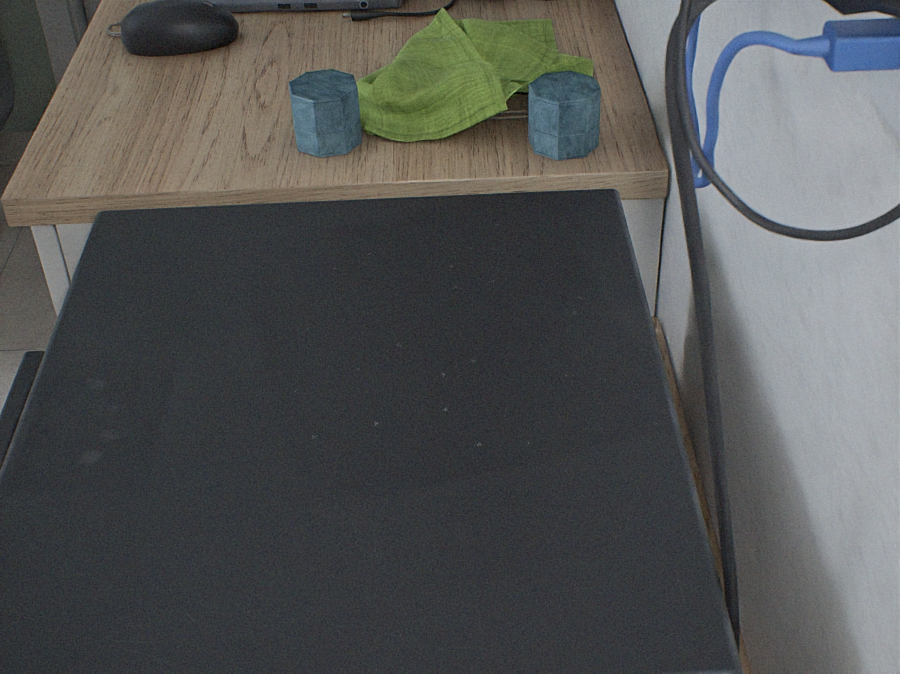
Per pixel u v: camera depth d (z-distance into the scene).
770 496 0.647
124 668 0.504
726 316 0.733
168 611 0.527
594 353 0.657
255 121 0.966
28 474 0.598
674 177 0.879
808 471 0.575
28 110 2.532
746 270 0.679
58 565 0.550
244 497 0.580
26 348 1.969
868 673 0.500
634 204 0.913
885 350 0.466
